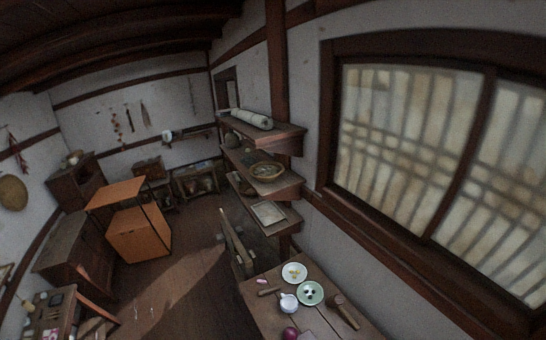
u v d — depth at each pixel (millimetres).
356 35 453
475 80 242
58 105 1395
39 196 1011
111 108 1857
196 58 2232
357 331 641
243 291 896
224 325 1256
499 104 223
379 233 598
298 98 826
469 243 349
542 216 159
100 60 1309
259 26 892
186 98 2429
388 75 443
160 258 1889
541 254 151
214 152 3054
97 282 1123
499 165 255
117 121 2008
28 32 297
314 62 650
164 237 1946
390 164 540
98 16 565
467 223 354
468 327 275
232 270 1799
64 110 1482
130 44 1105
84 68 1257
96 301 1210
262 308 804
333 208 830
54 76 1044
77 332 793
